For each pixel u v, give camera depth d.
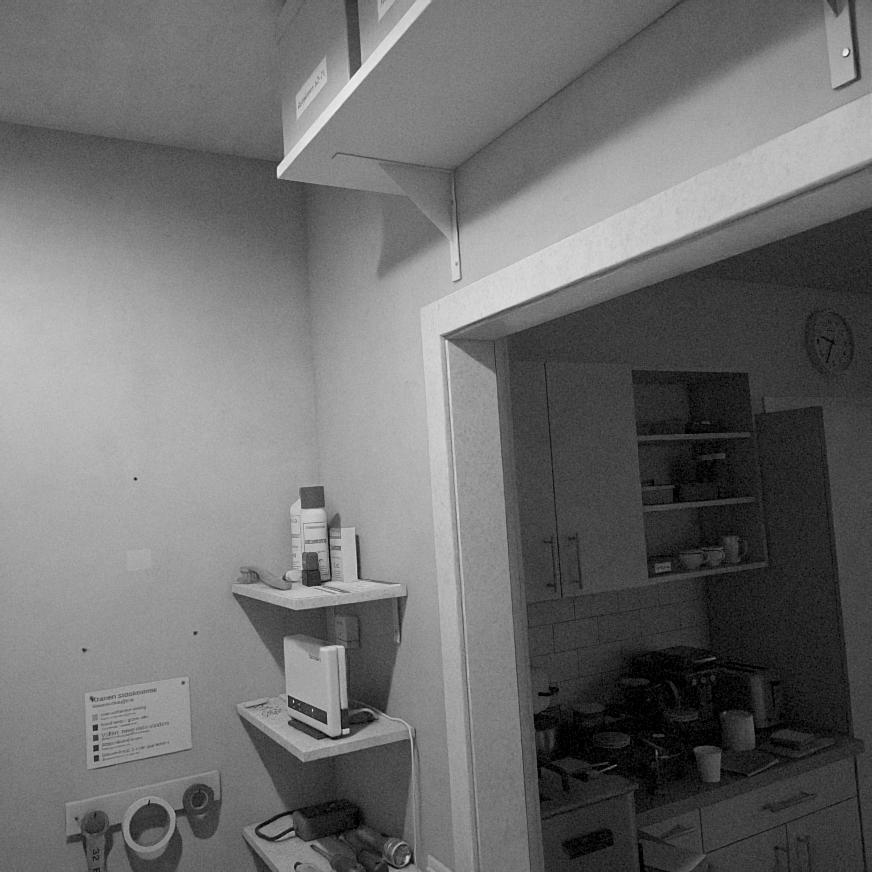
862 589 2.765
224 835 1.753
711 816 2.341
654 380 3.039
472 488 1.387
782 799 2.487
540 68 1.042
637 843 1.711
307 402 1.935
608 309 3.099
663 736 2.442
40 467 1.646
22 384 1.643
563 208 1.110
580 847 1.609
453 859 1.411
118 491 1.713
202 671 1.762
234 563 1.816
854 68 0.735
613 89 1.018
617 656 2.964
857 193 0.781
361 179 1.369
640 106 0.978
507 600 1.401
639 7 0.921
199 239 1.845
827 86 0.764
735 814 2.387
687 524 3.168
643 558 2.634
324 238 1.869
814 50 0.775
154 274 1.790
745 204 0.831
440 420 1.389
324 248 1.871
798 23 0.789
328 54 1.156
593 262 1.037
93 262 1.730
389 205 1.573
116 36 1.397
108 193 1.758
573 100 1.086
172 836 1.702
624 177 1.004
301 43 1.249
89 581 1.670
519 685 1.411
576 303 1.181
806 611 2.819
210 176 1.871
